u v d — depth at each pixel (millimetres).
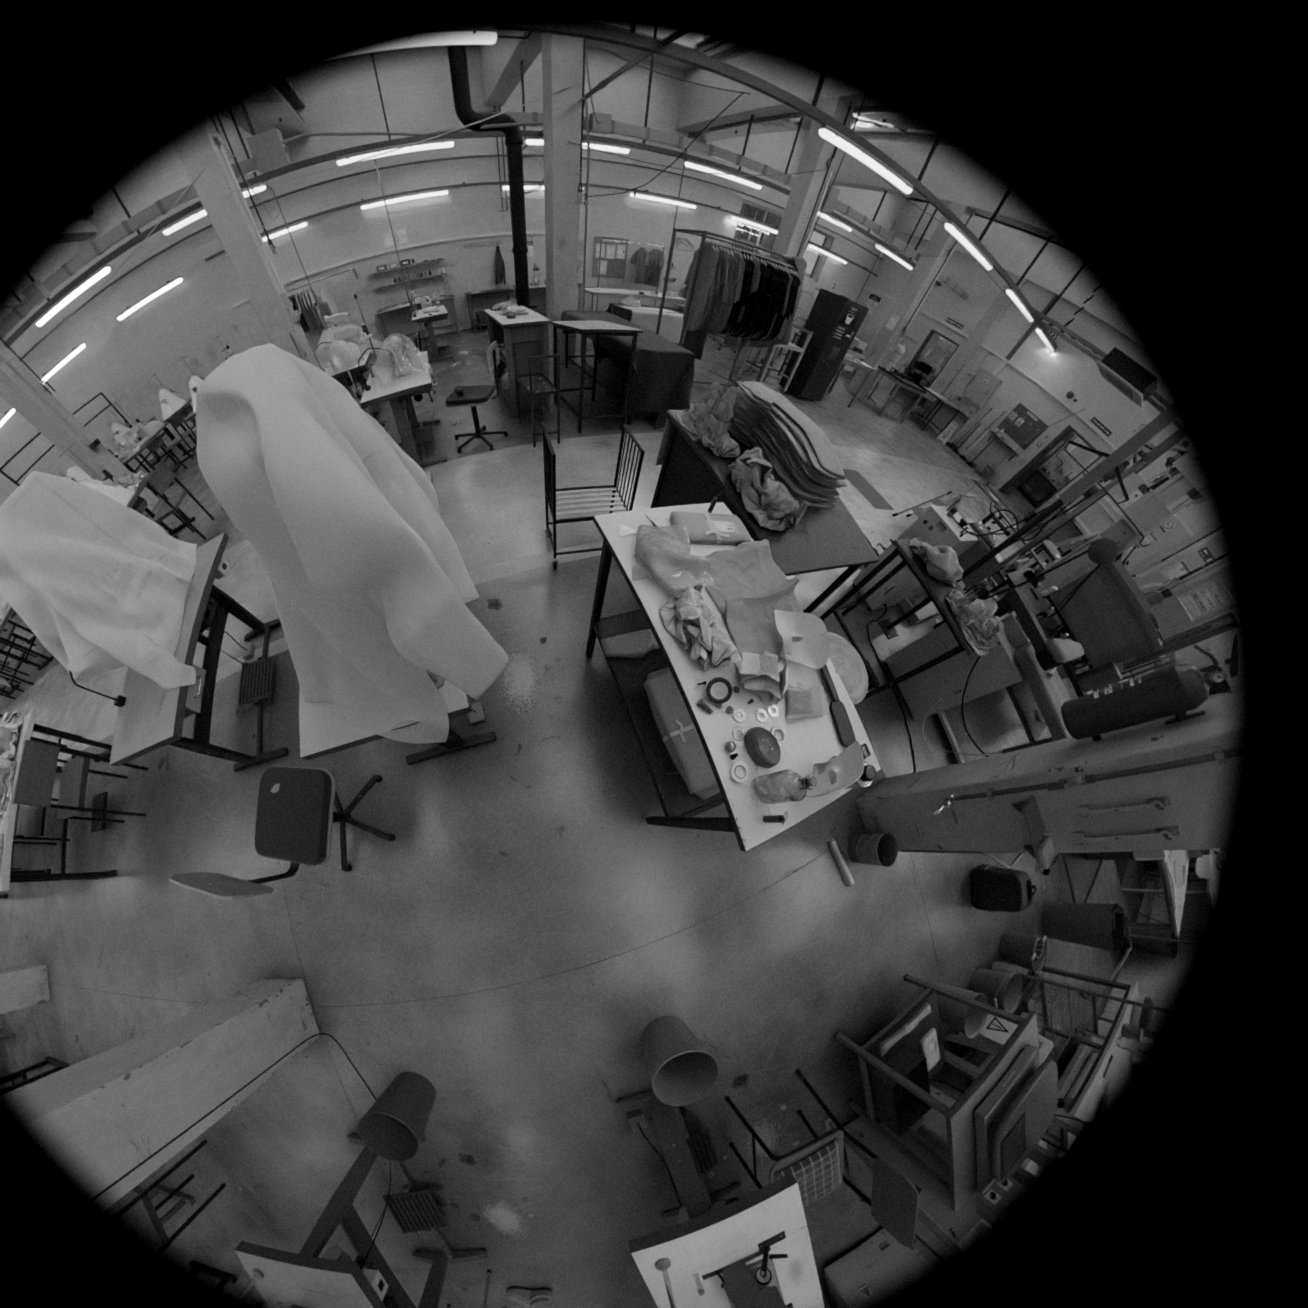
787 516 894
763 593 821
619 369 2801
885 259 2772
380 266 2902
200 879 622
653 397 2406
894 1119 548
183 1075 396
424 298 2909
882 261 2863
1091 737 420
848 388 4240
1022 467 2937
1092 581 709
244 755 1391
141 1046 383
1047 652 719
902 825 1153
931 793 987
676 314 2856
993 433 3111
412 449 2213
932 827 983
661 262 3540
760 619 787
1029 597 1139
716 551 865
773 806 631
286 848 957
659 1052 896
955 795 868
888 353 3154
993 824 697
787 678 669
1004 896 954
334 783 1095
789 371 3374
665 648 760
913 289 1966
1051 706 745
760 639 769
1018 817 600
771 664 657
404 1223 535
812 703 665
